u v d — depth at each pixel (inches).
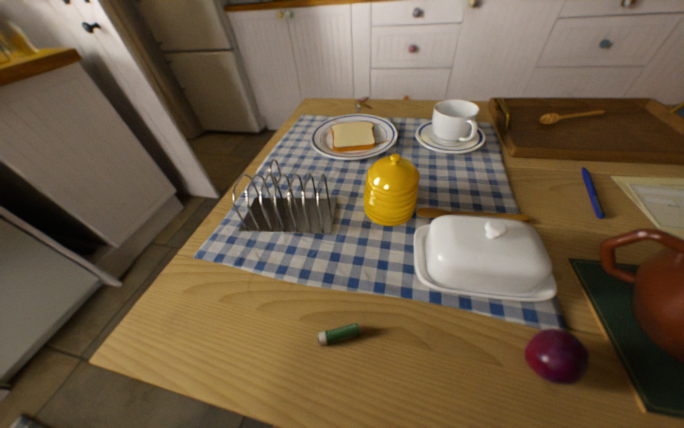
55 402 36.11
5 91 32.27
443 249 11.68
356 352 11.00
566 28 51.75
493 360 10.40
